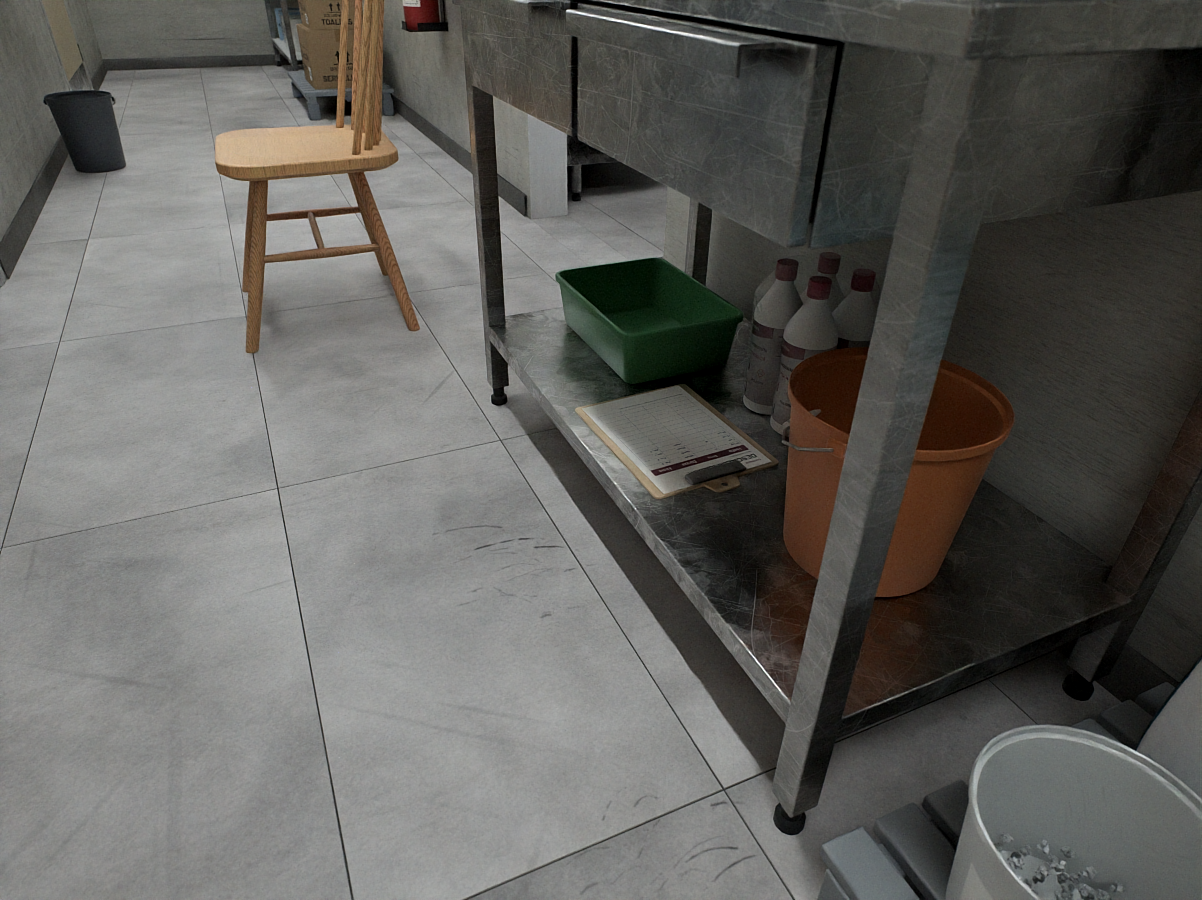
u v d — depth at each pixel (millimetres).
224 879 892
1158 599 1050
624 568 1341
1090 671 1085
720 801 981
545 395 1435
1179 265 938
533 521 1446
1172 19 509
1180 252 934
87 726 1060
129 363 1951
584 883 893
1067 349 1092
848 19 531
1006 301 1165
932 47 475
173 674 1136
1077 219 1040
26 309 2217
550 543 1394
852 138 625
